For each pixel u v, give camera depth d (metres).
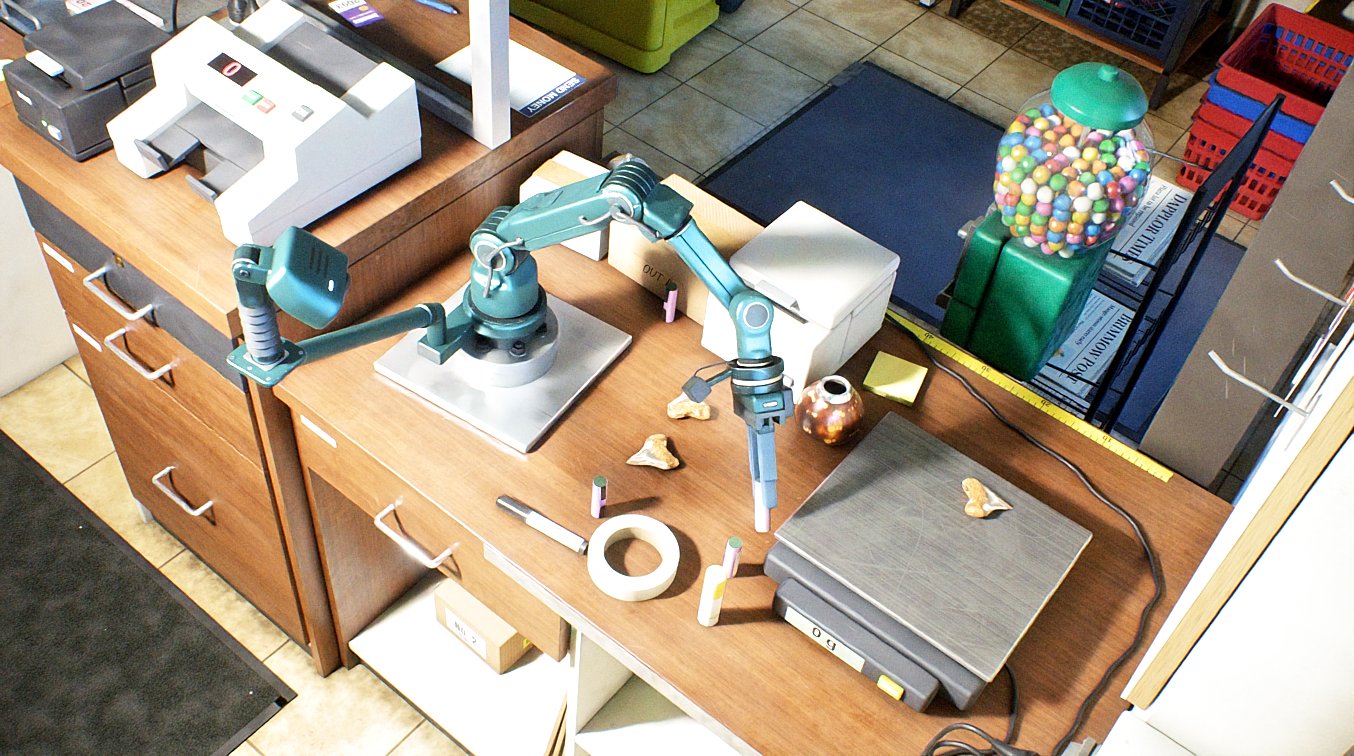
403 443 1.672
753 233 1.882
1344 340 1.322
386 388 1.735
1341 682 0.970
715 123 3.587
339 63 1.774
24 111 1.771
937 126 3.675
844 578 1.518
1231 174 2.075
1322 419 0.914
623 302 1.897
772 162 3.479
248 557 2.150
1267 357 1.594
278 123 1.635
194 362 1.796
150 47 1.756
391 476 1.648
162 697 2.237
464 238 1.934
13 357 2.636
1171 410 1.733
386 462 1.648
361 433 1.676
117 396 2.118
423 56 2.025
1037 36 4.087
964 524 1.592
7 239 2.478
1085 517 1.699
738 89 3.715
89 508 2.494
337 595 2.139
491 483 1.641
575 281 1.918
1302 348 3.175
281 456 1.845
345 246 1.717
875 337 1.898
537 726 2.177
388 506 1.729
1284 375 3.101
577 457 1.684
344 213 1.748
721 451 1.716
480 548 1.596
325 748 2.207
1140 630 1.575
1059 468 1.755
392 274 1.835
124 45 1.747
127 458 2.286
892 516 1.590
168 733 2.193
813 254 1.778
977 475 1.650
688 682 1.471
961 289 1.972
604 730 1.831
